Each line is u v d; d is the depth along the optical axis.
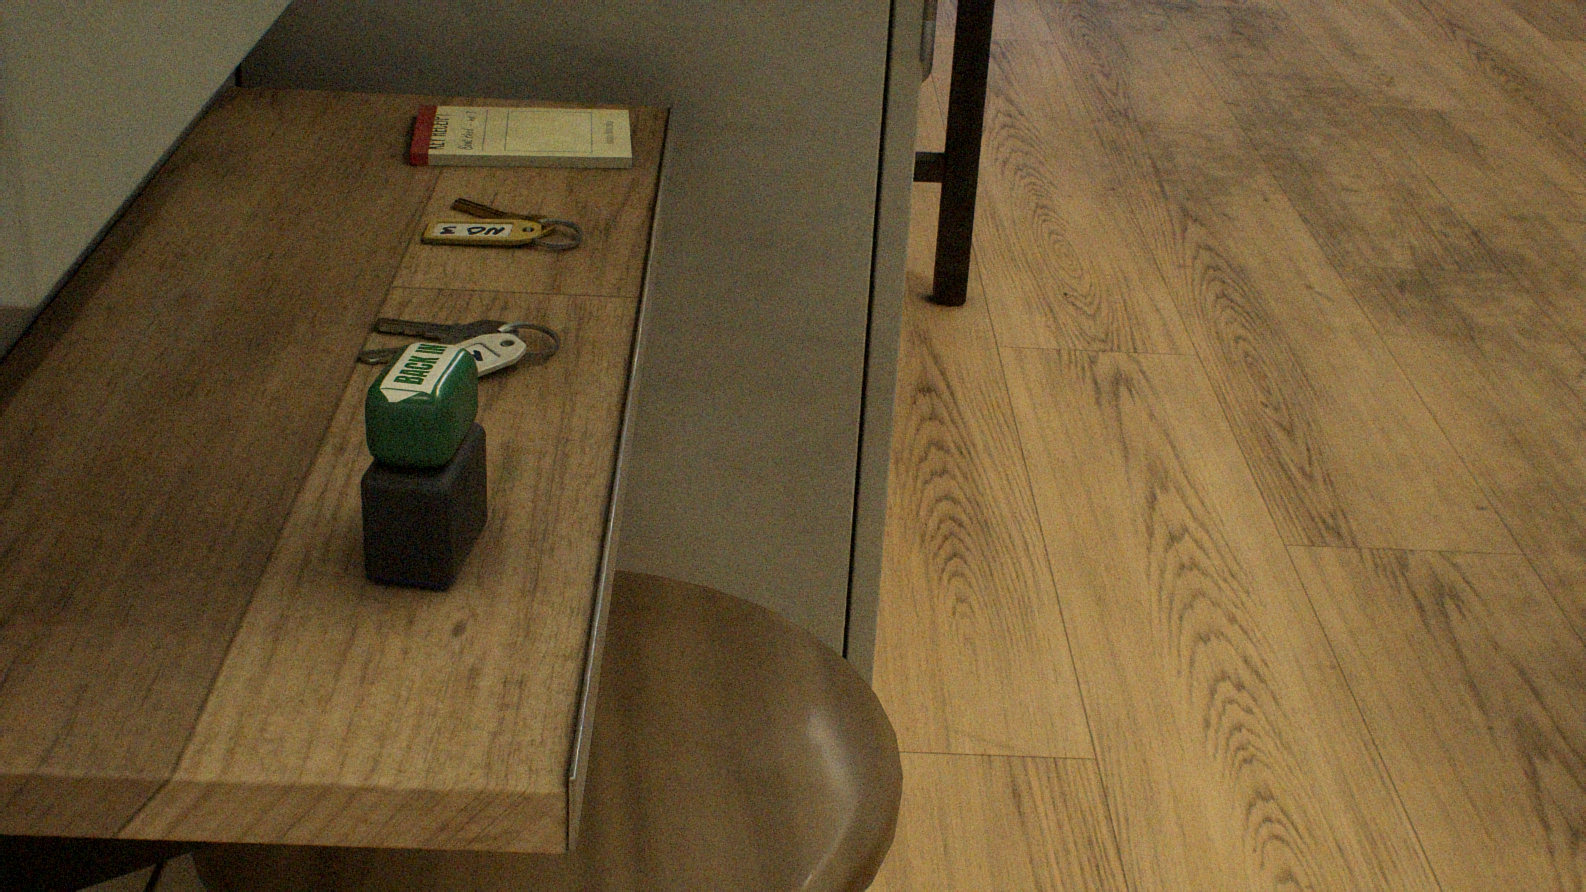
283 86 1.081
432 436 0.593
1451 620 1.907
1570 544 2.054
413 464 0.599
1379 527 2.066
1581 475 2.196
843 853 0.819
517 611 0.608
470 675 0.576
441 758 0.540
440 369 0.603
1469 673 1.825
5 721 0.545
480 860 0.799
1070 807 1.616
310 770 0.532
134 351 0.758
